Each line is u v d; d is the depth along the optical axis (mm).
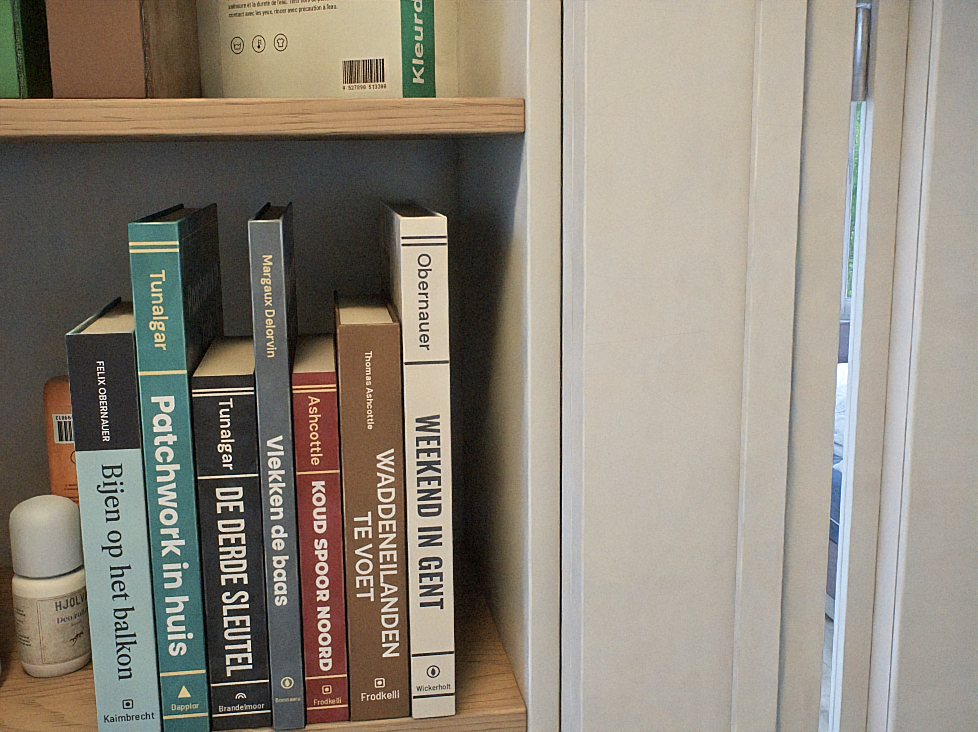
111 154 812
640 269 523
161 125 542
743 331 536
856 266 561
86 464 567
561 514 615
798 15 504
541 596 615
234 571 594
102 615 583
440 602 609
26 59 540
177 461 573
